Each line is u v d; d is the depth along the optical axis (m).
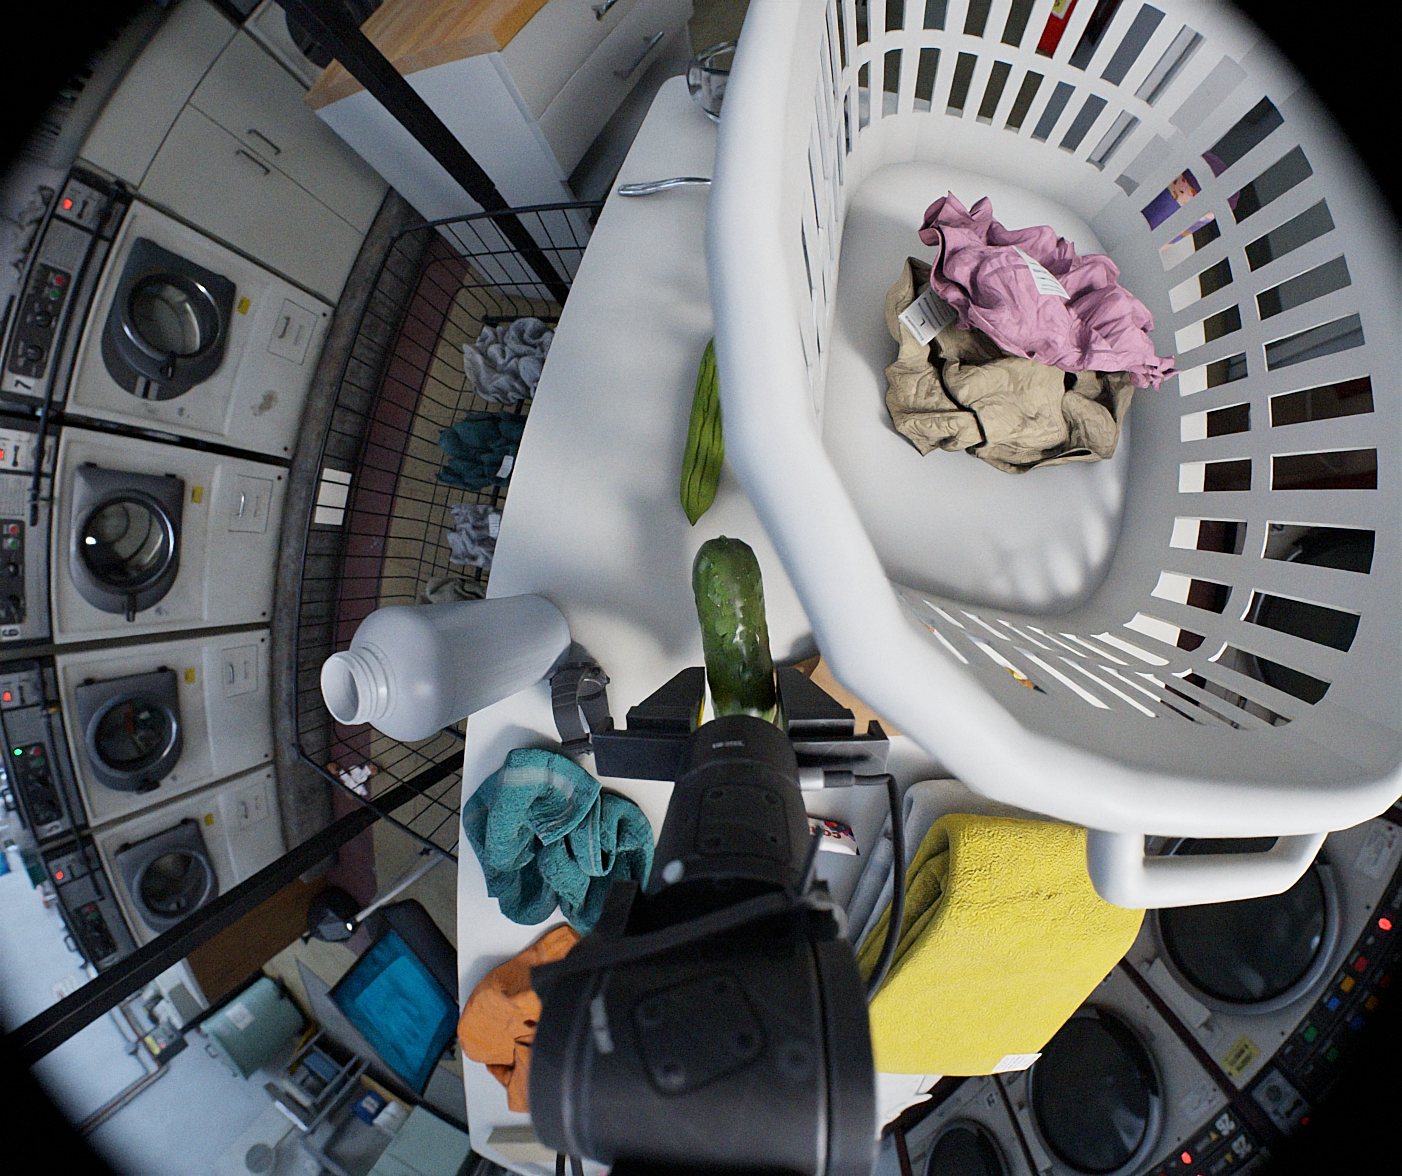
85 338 0.412
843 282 0.319
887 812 0.343
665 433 0.363
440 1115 1.834
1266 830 0.059
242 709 1.205
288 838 1.432
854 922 0.334
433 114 0.333
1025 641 0.213
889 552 0.331
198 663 1.007
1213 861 0.071
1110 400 0.257
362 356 1.294
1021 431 0.253
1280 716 0.547
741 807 0.123
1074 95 0.156
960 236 0.206
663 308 0.355
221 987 0.955
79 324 0.383
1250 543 0.159
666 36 0.556
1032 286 0.180
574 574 0.386
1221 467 0.776
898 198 0.300
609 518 0.376
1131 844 0.074
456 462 0.814
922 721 0.081
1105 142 0.289
